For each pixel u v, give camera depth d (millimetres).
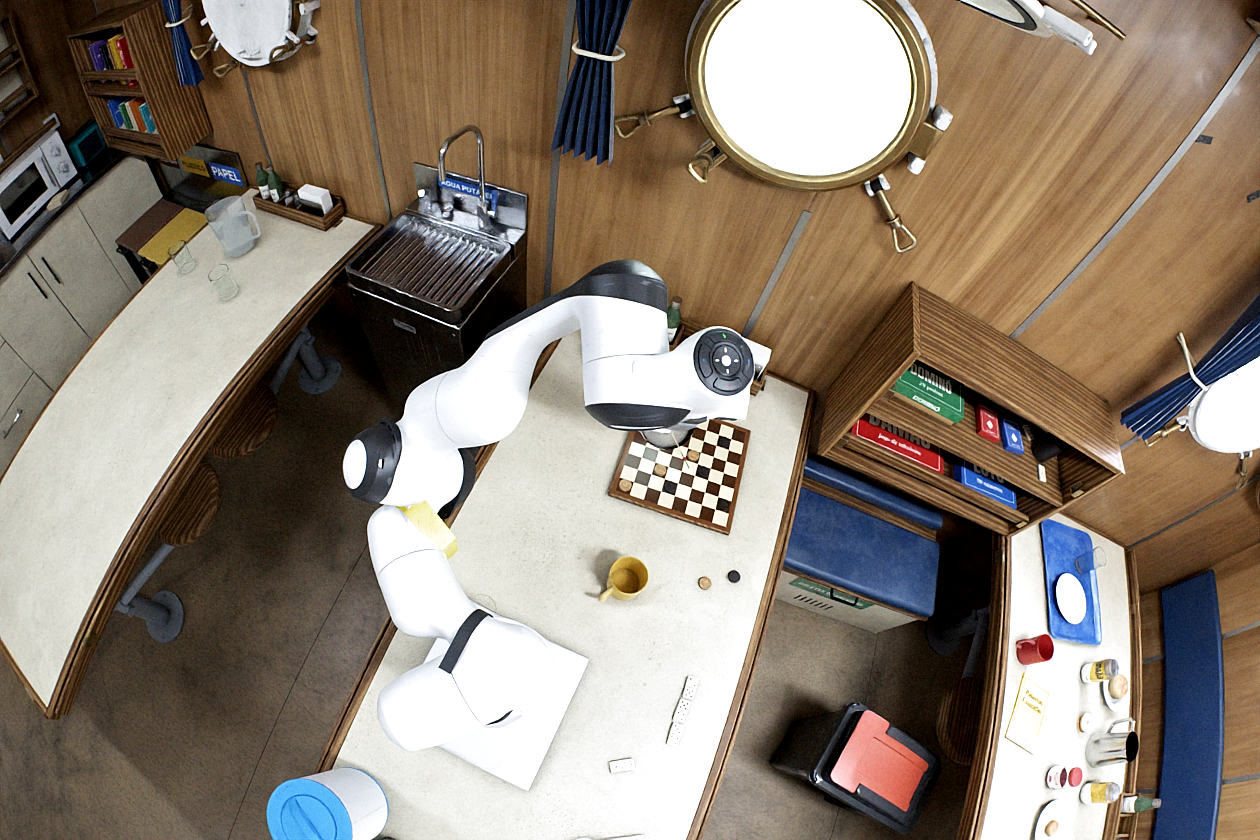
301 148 1284
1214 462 987
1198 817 799
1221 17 309
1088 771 973
